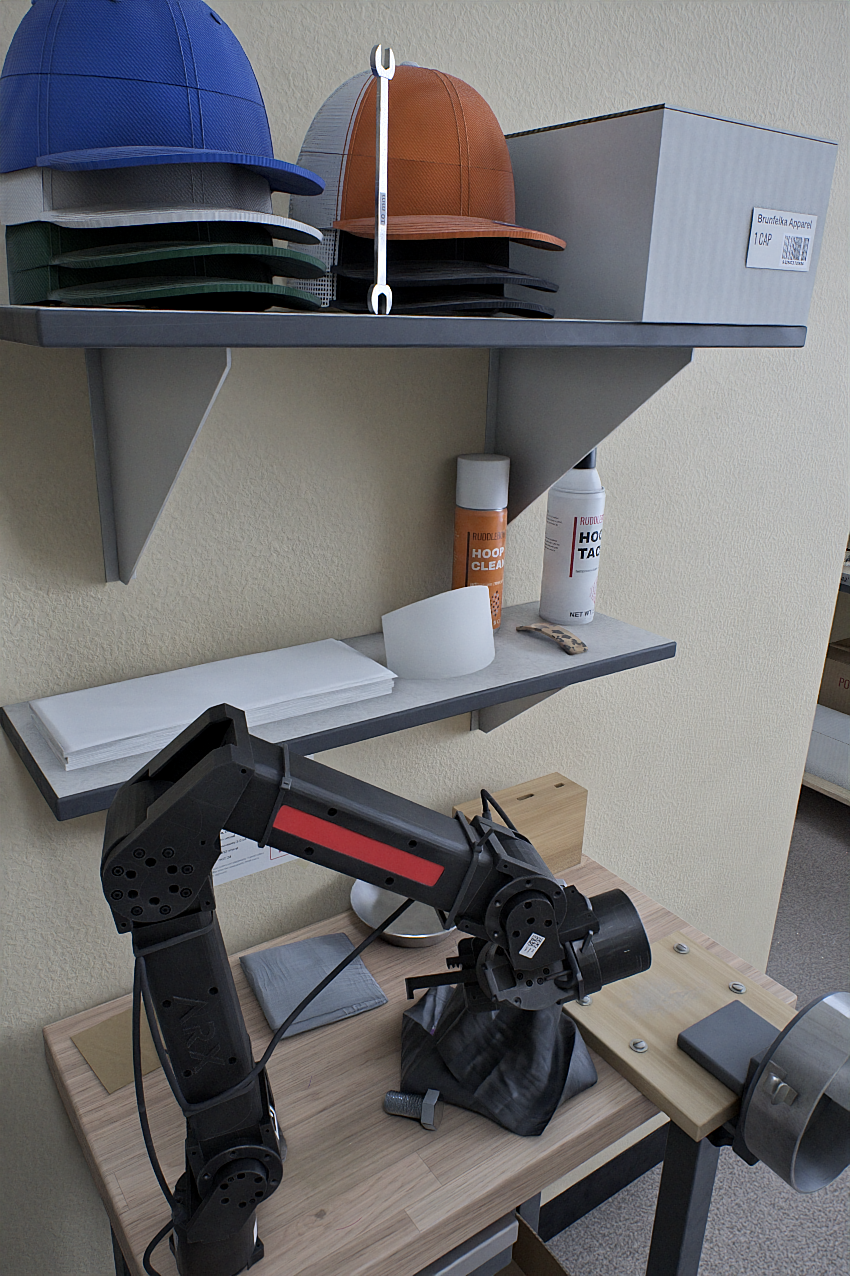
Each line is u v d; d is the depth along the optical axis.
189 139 0.567
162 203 0.562
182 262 0.594
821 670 1.624
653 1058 0.874
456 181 0.679
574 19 0.953
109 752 0.729
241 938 1.064
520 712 1.101
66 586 0.830
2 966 0.905
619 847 1.436
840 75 1.203
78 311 0.492
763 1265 1.635
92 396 0.792
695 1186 1.067
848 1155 0.832
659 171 0.683
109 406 0.789
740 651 1.465
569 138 0.745
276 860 1.058
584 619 1.082
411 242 0.689
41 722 0.760
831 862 2.859
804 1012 0.787
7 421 0.762
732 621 1.428
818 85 1.185
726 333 0.784
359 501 0.979
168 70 0.555
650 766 1.419
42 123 0.558
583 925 0.655
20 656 0.825
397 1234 0.722
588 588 1.070
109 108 0.550
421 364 0.972
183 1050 0.604
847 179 1.272
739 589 1.414
